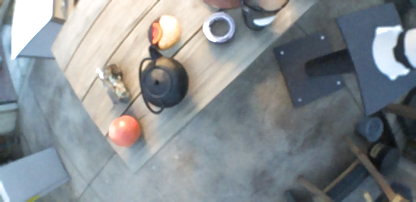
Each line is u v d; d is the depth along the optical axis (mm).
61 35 478
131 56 438
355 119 1094
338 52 672
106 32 443
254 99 1217
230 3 366
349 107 1095
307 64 1060
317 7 1043
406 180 719
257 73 1191
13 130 1882
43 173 1355
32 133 1758
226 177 1325
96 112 481
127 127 392
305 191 1232
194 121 1309
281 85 1173
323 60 821
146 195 1482
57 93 1544
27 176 1148
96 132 1490
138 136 428
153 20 416
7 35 1739
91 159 1552
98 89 469
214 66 406
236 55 395
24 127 1800
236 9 380
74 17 459
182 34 409
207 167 1339
